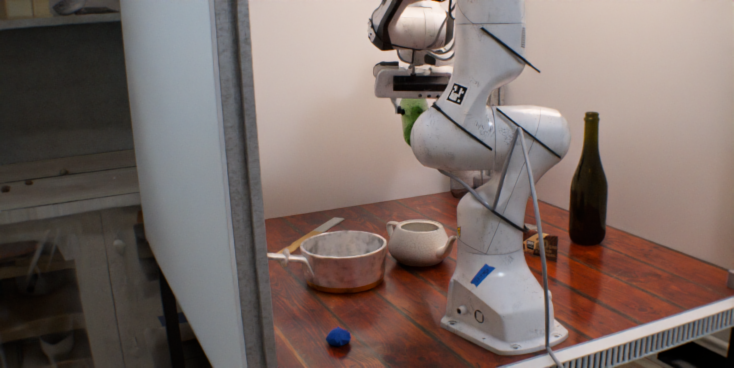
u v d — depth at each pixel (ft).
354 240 4.947
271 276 4.850
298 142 6.137
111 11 6.769
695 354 8.344
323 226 5.880
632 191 5.397
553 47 5.994
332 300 4.427
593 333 3.847
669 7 4.788
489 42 3.558
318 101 6.127
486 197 3.823
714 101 4.570
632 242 5.270
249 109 2.716
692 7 4.607
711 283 4.434
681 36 4.736
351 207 6.447
